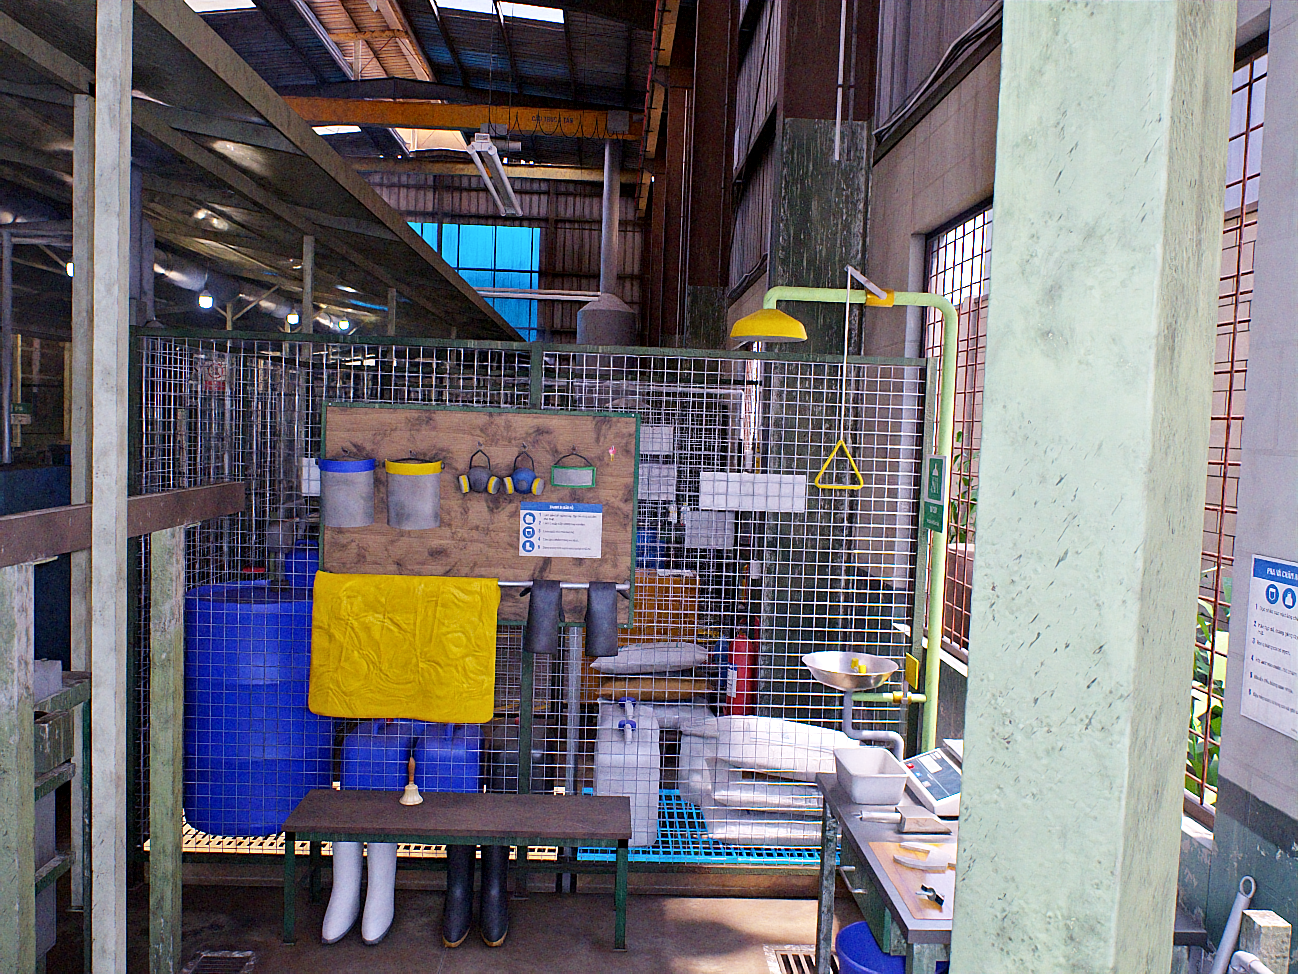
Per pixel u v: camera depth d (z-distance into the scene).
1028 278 1.053
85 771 2.977
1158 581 1.009
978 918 1.103
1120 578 0.988
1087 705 1.013
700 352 3.688
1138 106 0.969
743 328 3.160
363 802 3.570
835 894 3.878
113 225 2.098
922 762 2.735
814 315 4.986
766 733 3.979
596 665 5.419
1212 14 1.010
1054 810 1.039
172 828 3.024
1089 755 1.012
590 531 3.683
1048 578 1.041
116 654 2.157
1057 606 1.035
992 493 1.086
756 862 3.858
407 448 3.640
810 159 4.940
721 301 10.932
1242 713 1.901
